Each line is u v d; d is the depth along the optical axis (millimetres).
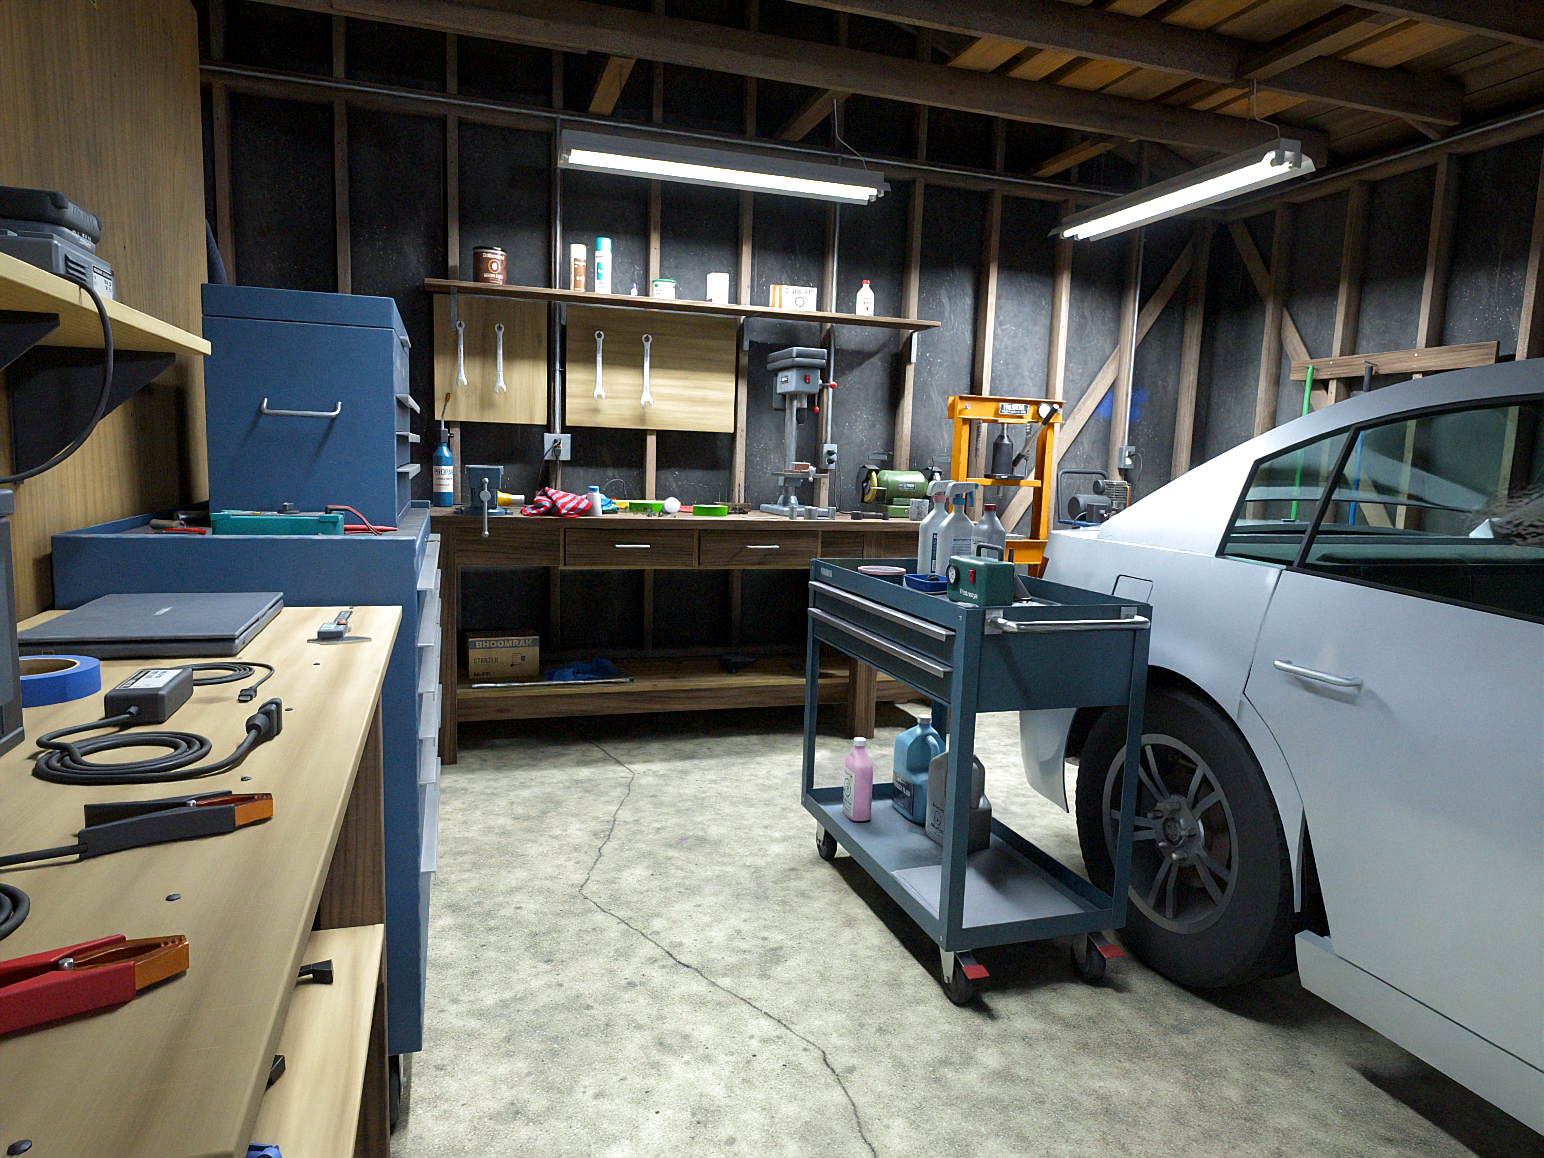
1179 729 2131
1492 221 3776
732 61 3463
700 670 4095
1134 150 4813
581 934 2316
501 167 3974
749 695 3931
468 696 3588
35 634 1030
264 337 1711
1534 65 3516
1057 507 5007
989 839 2534
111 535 1357
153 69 1888
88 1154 327
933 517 2749
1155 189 3794
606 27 3318
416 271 3927
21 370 1261
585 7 3289
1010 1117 1719
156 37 1909
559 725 4062
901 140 4483
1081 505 4613
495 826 2956
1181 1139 1678
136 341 1171
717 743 3886
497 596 4198
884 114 4441
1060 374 4807
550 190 4044
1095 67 3686
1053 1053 1911
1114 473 5017
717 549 3698
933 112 4512
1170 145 4840
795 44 3524
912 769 2747
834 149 4301
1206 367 5175
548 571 4253
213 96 3560
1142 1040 1965
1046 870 2427
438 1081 1762
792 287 4187
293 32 3686
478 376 3954
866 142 4434
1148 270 4985
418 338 3965
